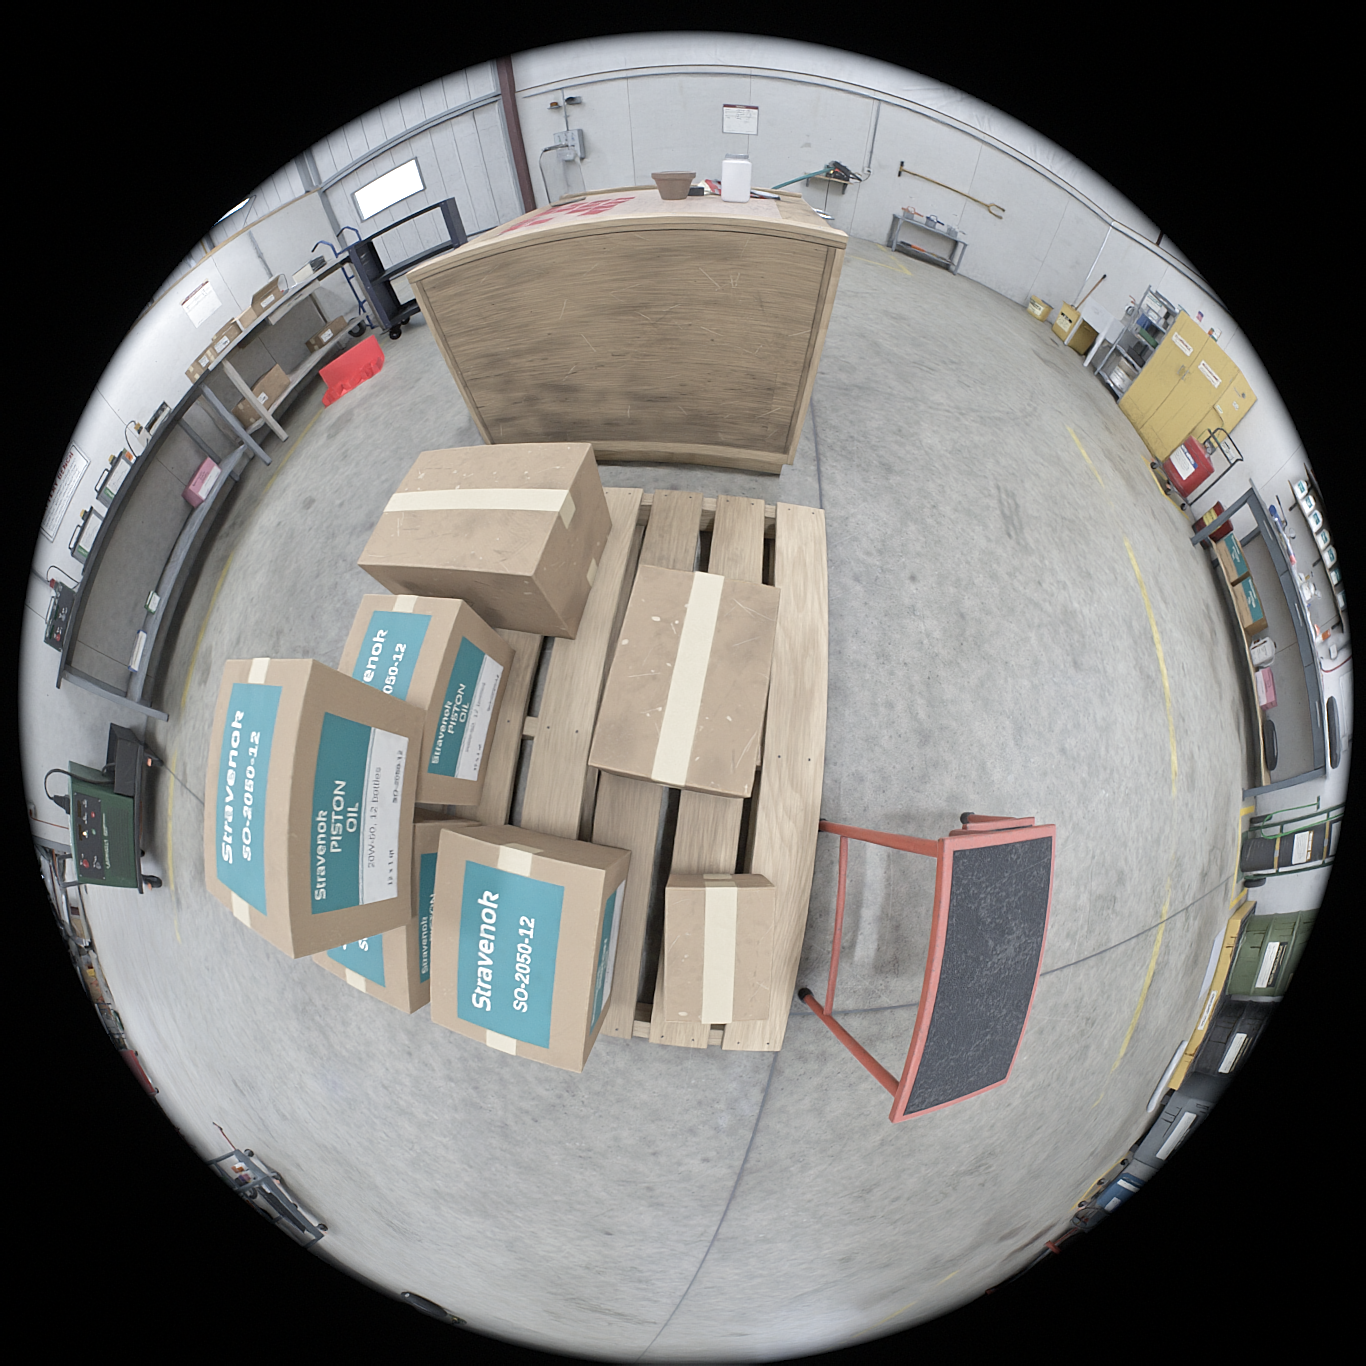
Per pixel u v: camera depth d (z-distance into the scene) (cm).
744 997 53.6
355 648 57.7
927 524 105.0
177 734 90.5
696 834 72.9
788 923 68.2
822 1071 68.1
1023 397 134.4
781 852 71.8
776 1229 47.1
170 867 72.7
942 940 34.4
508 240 38.0
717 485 107.7
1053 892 76.3
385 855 43.1
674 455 107.2
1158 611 100.1
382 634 58.1
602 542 85.8
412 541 60.6
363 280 99.8
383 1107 58.7
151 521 70.5
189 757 87.8
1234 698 87.6
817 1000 73.8
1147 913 68.5
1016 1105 54.9
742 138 115.6
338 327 139.1
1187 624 99.2
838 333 137.5
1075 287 134.5
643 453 107.4
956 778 86.1
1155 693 90.2
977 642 95.1
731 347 66.1
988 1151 48.9
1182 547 114.8
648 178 180.9
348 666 56.8
